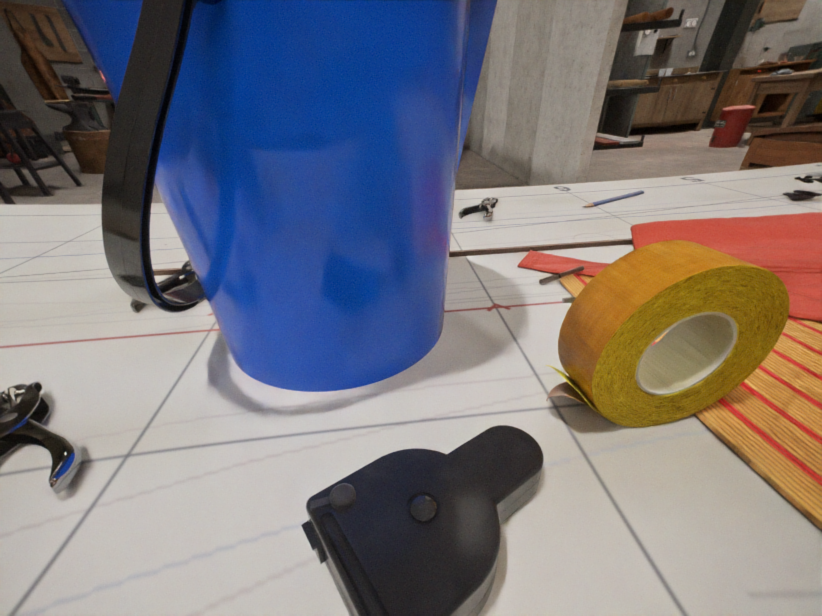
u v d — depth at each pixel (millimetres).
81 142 4921
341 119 202
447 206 292
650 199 761
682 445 257
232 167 209
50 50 6289
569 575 192
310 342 277
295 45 181
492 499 196
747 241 531
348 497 189
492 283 465
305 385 302
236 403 297
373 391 305
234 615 182
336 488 193
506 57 4637
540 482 234
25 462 260
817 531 213
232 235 235
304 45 182
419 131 231
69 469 239
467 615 168
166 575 197
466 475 208
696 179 883
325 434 269
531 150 4095
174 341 372
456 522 185
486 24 271
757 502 225
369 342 289
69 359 352
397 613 152
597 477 236
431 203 266
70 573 202
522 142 4318
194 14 174
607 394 243
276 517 219
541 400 293
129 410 295
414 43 205
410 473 208
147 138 166
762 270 215
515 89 4421
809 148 1634
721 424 264
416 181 246
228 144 203
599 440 260
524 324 385
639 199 764
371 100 204
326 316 266
